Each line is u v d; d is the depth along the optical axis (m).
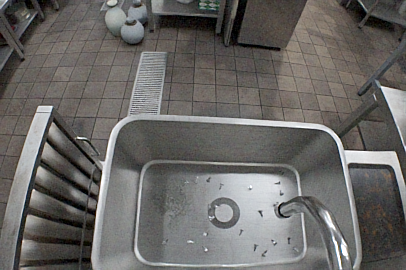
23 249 0.331
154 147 0.484
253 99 1.518
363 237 0.649
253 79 1.601
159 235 0.454
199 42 1.734
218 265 0.435
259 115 1.464
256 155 0.514
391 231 0.661
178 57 1.639
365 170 0.764
